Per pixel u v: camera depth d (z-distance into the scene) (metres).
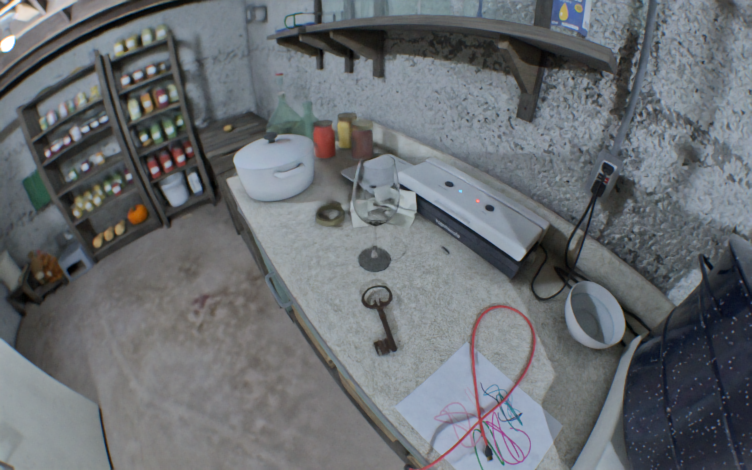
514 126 0.561
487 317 0.442
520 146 0.574
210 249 1.730
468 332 0.421
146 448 0.665
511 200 0.570
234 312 1.357
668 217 0.312
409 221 0.645
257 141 0.715
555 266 0.522
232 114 2.105
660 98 0.245
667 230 0.319
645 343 0.233
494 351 0.390
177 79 1.340
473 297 0.477
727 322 0.079
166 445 0.718
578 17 0.225
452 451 0.273
